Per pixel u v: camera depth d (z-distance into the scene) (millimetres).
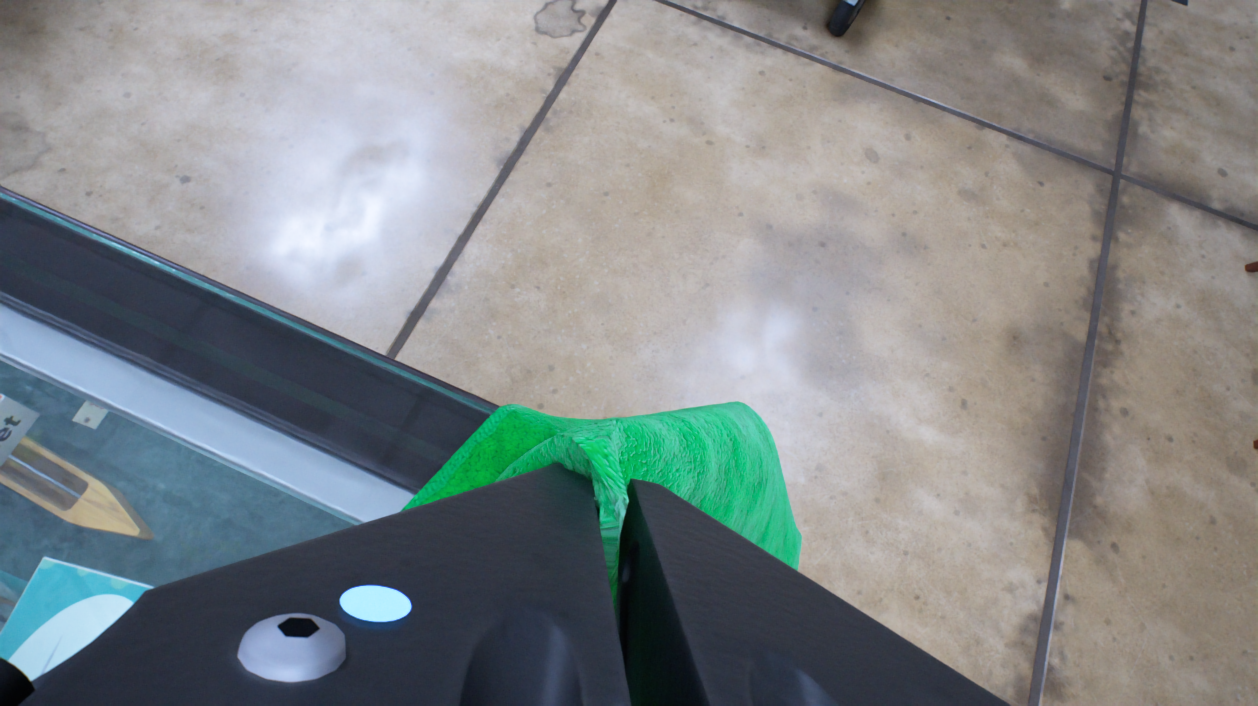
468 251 1304
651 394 1224
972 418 1259
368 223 1309
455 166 1375
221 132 1360
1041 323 1350
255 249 1268
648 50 1538
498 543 66
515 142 1410
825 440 1219
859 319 1319
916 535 1167
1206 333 1374
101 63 1399
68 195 1278
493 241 1317
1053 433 1261
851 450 1216
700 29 1576
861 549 1150
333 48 1465
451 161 1379
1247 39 1723
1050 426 1266
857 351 1292
